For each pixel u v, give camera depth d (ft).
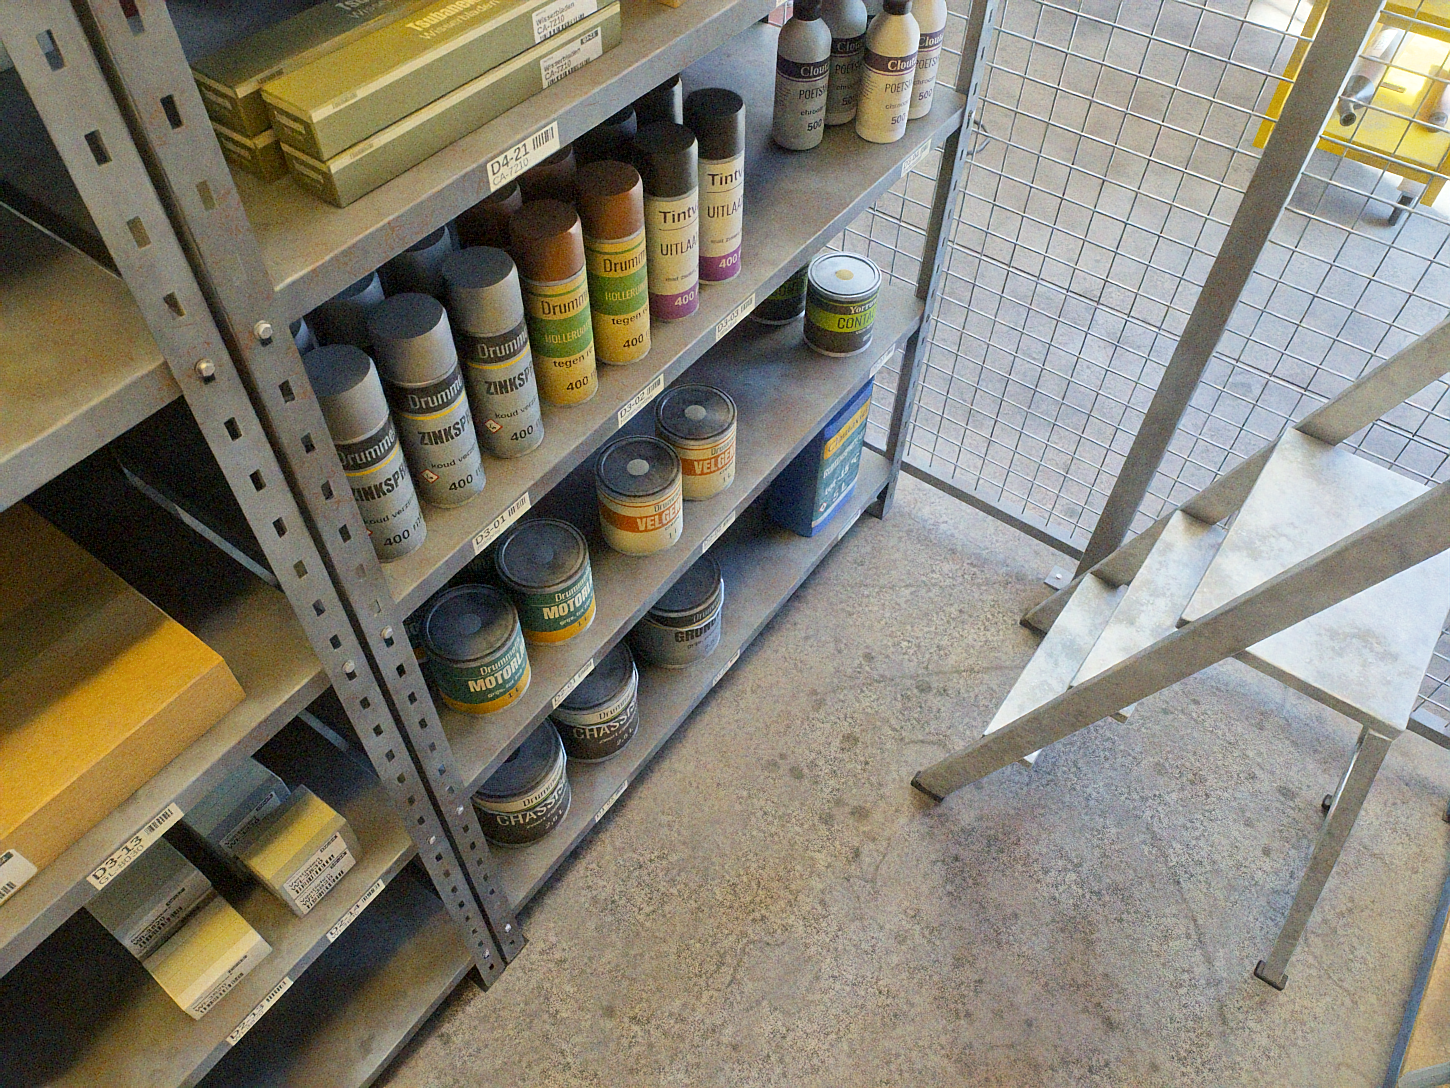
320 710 4.215
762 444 5.172
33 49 1.630
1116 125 10.299
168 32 1.785
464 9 2.529
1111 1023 5.175
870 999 5.220
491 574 4.463
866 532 7.062
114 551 3.196
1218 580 4.133
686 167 3.447
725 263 3.987
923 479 6.934
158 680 2.697
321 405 2.692
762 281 4.068
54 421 1.978
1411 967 5.372
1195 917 5.507
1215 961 5.370
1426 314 8.609
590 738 5.310
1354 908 5.555
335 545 2.744
